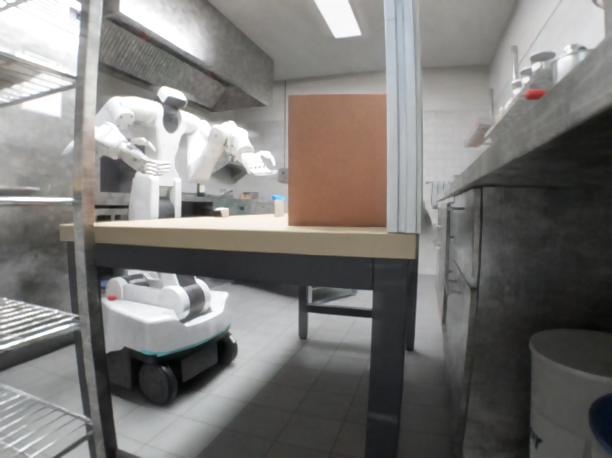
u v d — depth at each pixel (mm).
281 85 4760
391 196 477
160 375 1326
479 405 830
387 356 501
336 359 1869
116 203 2278
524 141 318
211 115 4479
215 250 582
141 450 1068
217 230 567
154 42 2921
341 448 1122
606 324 726
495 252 803
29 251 1607
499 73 3344
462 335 922
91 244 533
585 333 687
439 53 3704
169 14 2294
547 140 257
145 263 634
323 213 650
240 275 570
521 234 781
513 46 2633
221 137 1402
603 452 357
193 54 2598
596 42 1368
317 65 4206
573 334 685
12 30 1452
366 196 640
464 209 999
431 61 3941
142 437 1138
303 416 1323
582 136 232
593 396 507
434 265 4267
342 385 1577
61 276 1787
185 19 2466
